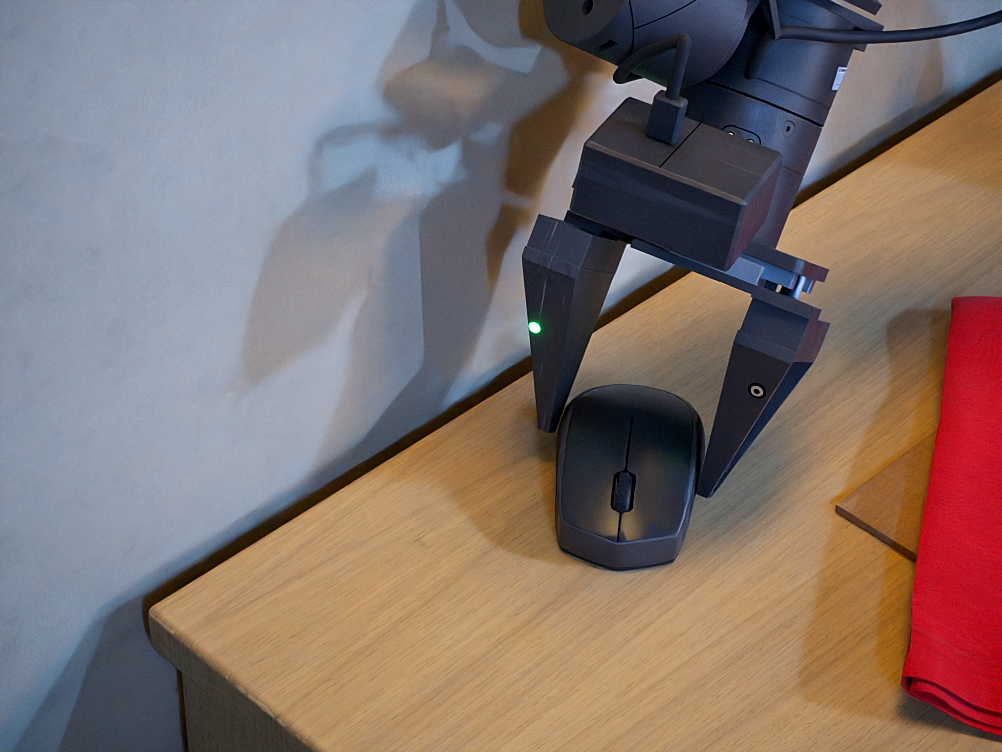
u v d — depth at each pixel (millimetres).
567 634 943
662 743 899
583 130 1047
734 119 937
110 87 823
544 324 973
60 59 800
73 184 833
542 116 1019
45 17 786
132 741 1018
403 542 982
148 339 901
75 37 800
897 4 1198
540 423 1009
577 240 952
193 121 862
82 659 966
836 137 1217
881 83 1225
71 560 930
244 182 898
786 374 990
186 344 919
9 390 859
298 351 973
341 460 1032
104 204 849
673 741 900
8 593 912
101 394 896
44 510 904
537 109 1014
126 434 918
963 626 930
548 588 963
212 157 879
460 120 978
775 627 949
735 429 961
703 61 915
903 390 1068
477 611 952
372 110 934
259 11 860
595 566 974
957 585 943
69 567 932
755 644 941
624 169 868
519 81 995
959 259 1148
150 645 995
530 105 1009
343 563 971
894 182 1198
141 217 866
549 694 917
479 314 1056
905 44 1224
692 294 1120
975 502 985
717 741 901
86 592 947
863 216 1174
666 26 897
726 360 1082
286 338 963
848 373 1077
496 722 905
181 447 947
